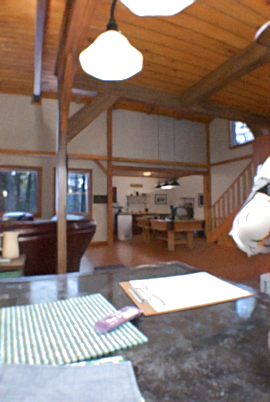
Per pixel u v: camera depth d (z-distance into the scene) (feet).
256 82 8.573
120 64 2.866
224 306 1.757
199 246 21.842
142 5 1.837
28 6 13.927
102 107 8.528
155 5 1.841
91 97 22.935
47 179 21.625
